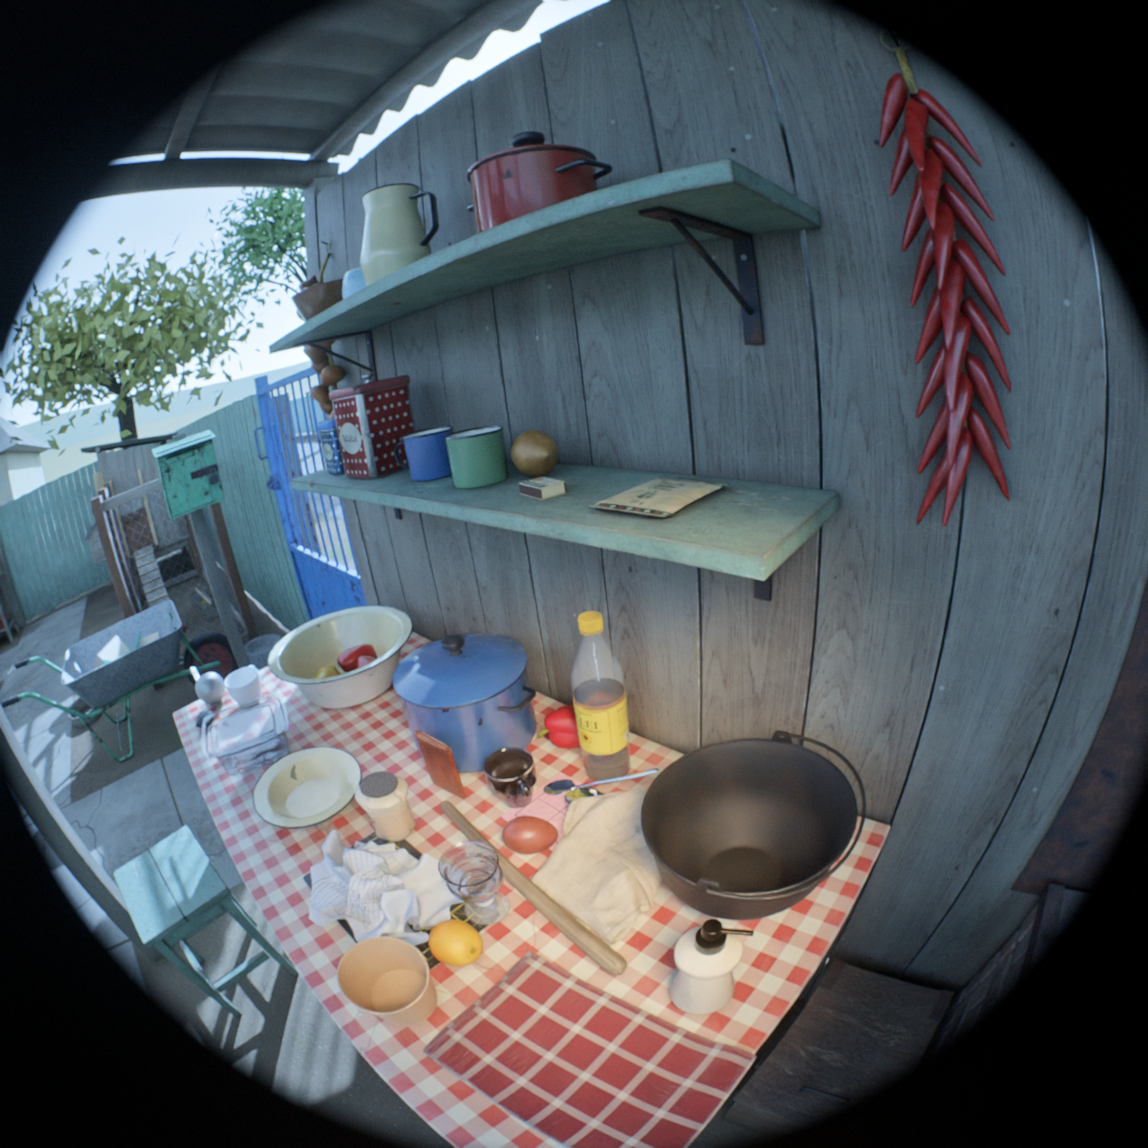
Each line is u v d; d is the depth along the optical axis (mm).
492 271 674
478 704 854
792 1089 509
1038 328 353
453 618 1276
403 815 751
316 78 763
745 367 610
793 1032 628
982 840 544
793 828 653
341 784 859
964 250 352
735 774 704
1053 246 300
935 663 556
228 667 2624
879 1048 528
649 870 631
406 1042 419
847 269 479
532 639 1086
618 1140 287
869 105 363
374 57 734
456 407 1002
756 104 446
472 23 620
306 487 1089
